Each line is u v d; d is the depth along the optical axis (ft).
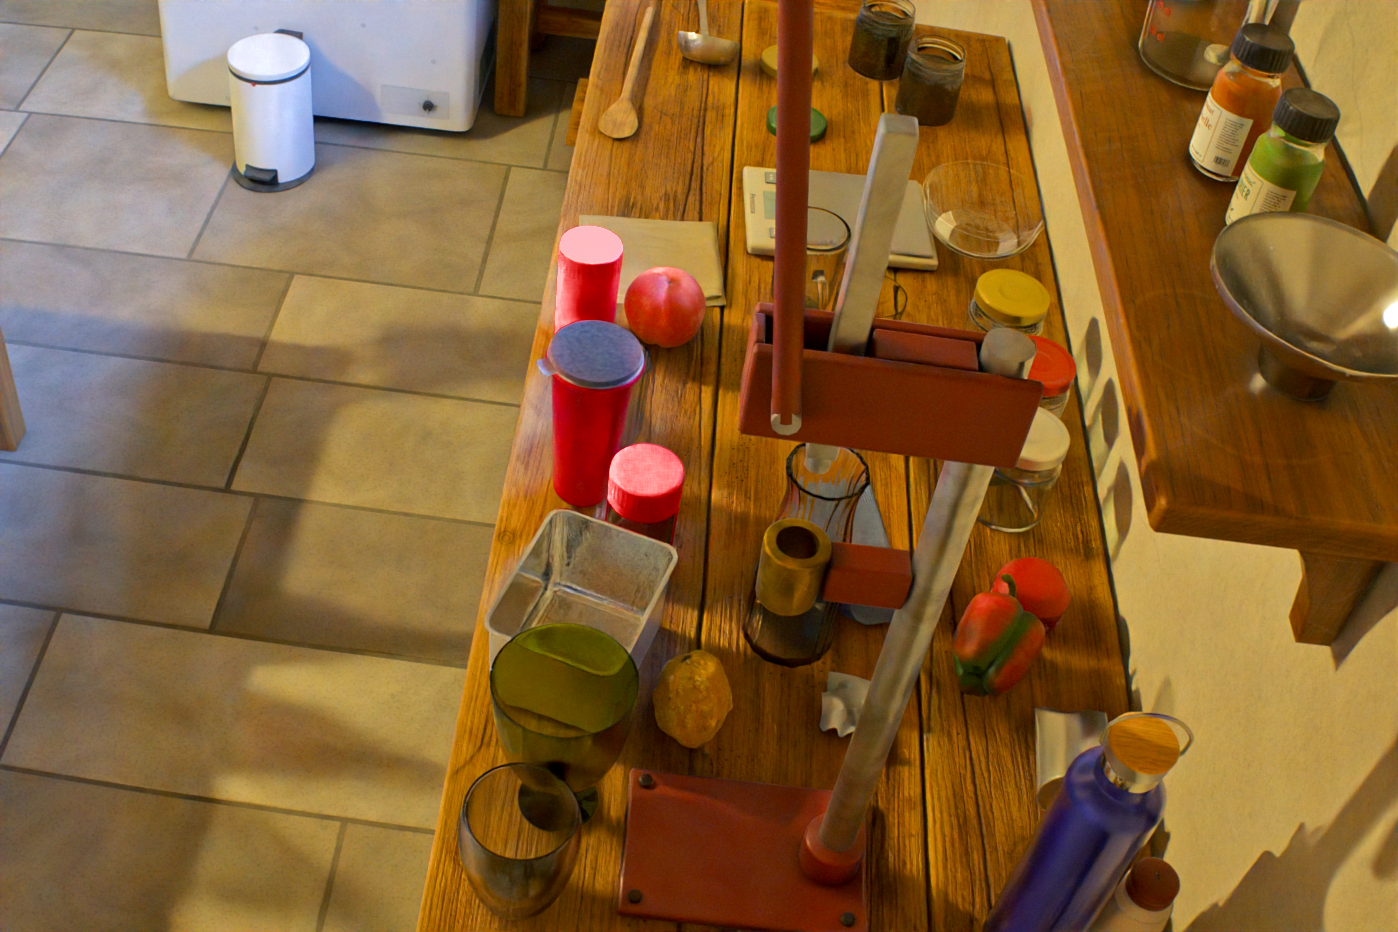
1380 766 2.853
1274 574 3.490
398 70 10.539
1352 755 2.976
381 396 9.042
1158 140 3.257
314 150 10.763
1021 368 2.585
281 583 7.951
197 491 8.341
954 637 4.286
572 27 11.350
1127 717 3.053
